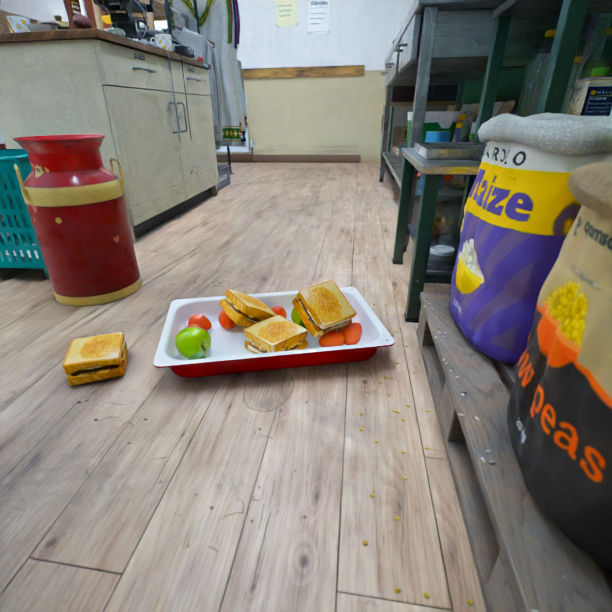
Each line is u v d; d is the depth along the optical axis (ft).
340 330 3.297
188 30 8.123
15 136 5.340
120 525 1.828
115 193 3.773
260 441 2.284
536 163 1.822
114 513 1.883
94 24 13.997
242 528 1.811
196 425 2.408
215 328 3.465
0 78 5.023
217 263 5.012
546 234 1.841
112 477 2.071
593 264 1.205
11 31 5.219
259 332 3.020
